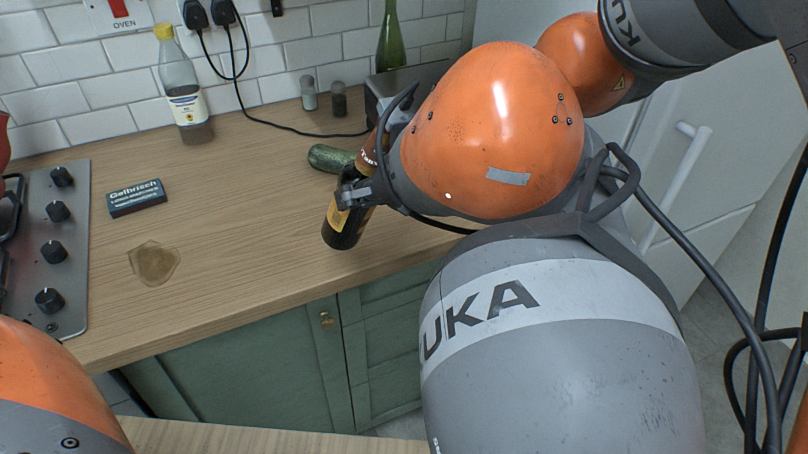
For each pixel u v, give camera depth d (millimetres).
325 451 633
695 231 1239
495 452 187
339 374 1130
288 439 644
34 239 869
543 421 179
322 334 991
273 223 914
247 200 961
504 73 309
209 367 917
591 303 201
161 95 1102
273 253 859
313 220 921
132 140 1110
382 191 520
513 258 225
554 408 178
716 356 1716
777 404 270
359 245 875
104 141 1106
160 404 916
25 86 969
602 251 221
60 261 828
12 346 276
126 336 732
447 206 392
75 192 966
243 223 914
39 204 939
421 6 1230
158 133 1131
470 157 318
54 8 904
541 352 190
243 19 1068
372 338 1101
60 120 1041
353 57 1244
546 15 1034
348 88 1291
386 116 455
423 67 1070
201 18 992
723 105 885
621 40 436
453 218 929
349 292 935
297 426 1234
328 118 1182
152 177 1011
